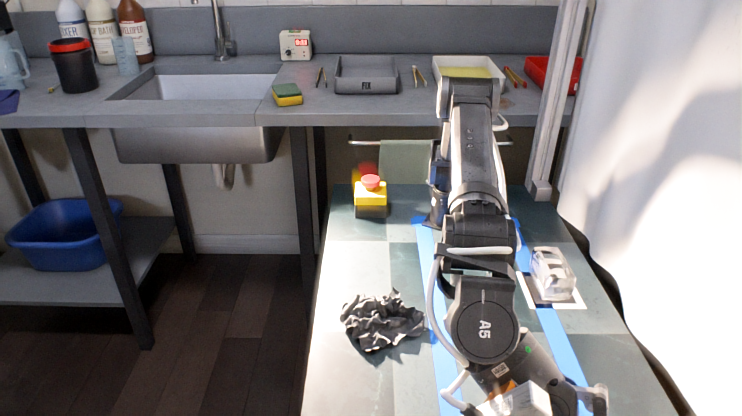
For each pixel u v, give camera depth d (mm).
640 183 776
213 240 2137
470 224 472
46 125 1204
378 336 725
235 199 2038
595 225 918
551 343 729
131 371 1609
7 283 1664
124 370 1611
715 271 590
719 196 576
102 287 1647
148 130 1314
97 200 1357
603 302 805
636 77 764
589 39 959
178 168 1963
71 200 1866
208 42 1672
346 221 1025
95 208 1371
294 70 1509
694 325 627
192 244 2099
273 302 1900
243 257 2150
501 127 679
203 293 1945
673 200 652
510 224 475
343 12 1614
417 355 712
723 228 575
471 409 408
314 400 647
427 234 982
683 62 665
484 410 416
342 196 1116
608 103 867
